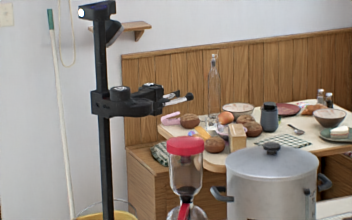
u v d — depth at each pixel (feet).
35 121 16.260
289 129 14.572
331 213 10.086
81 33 16.164
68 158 16.063
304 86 18.070
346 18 18.103
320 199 17.187
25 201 16.571
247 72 17.520
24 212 16.618
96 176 16.966
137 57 16.559
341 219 9.788
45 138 16.409
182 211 8.717
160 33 16.720
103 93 12.892
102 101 12.872
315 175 7.816
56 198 16.780
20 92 16.024
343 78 18.360
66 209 16.909
